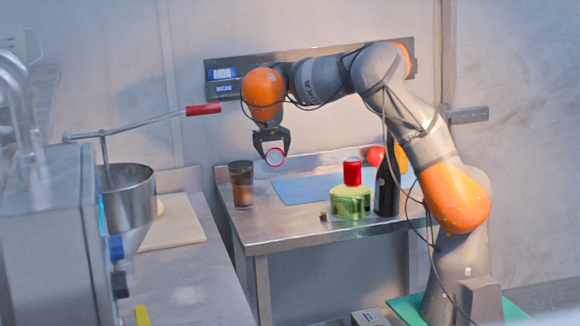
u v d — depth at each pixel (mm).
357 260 3158
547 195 3176
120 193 1893
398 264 3210
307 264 3108
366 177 2865
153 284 2214
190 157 2861
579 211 3237
